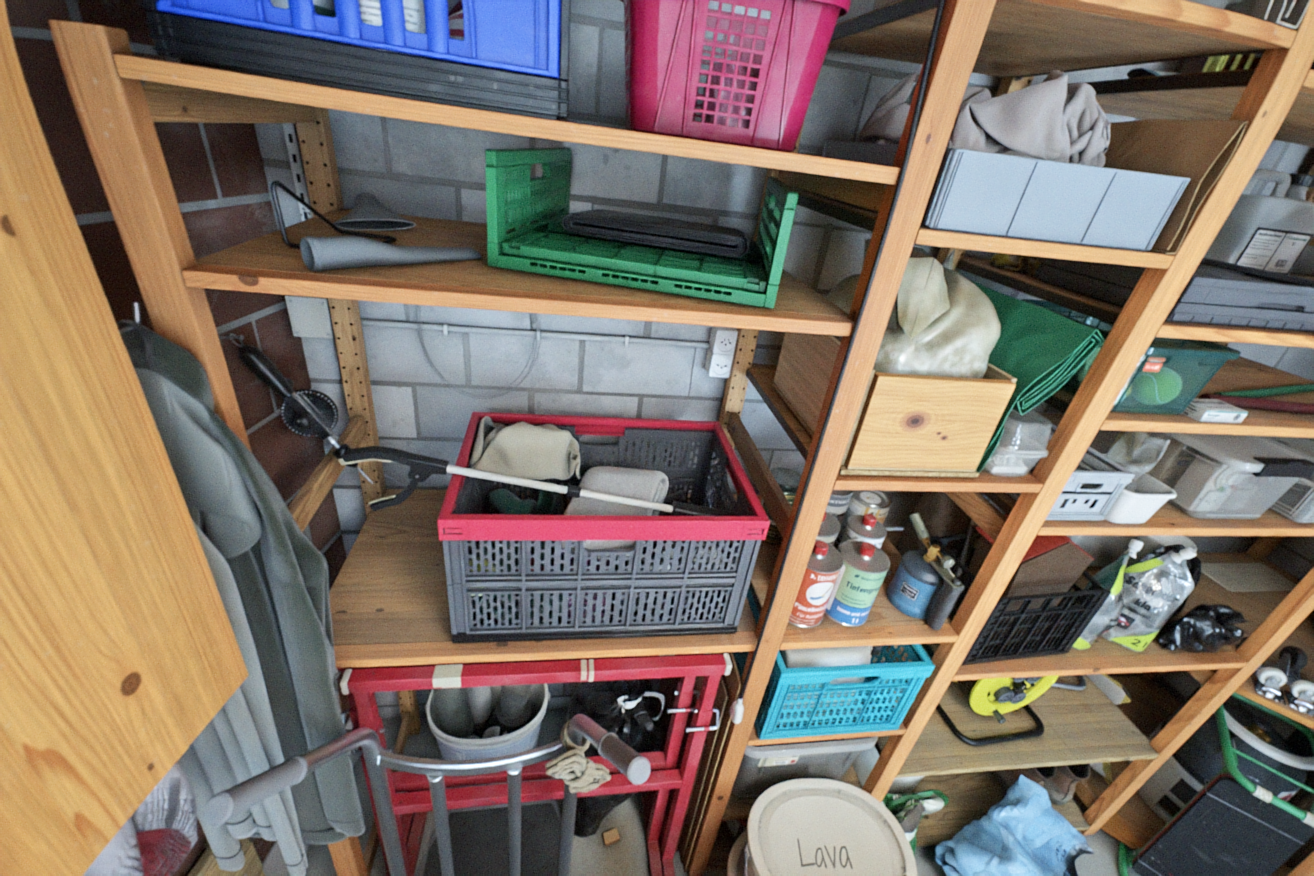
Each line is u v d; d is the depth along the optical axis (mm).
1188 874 1538
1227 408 944
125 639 489
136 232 572
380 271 687
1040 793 1520
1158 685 2243
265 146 985
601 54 988
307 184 968
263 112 773
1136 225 740
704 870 1492
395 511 1260
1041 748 1497
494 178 703
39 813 435
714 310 714
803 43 618
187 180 854
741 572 982
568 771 931
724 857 1512
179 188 842
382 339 1182
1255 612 1668
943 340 842
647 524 886
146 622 507
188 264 608
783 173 1044
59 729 444
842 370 763
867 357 768
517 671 1050
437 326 1172
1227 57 993
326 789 935
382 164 1023
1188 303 822
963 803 1723
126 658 493
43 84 655
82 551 442
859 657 1193
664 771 1333
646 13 592
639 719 1402
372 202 928
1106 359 847
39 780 432
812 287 1264
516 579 917
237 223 956
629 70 648
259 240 744
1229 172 710
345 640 948
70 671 446
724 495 1133
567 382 1293
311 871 1426
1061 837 1557
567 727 982
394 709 1774
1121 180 706
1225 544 1966
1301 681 1357
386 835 1042
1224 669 1391
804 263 1232
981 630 1162
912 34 821
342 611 1000
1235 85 730
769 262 754
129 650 495
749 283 744
